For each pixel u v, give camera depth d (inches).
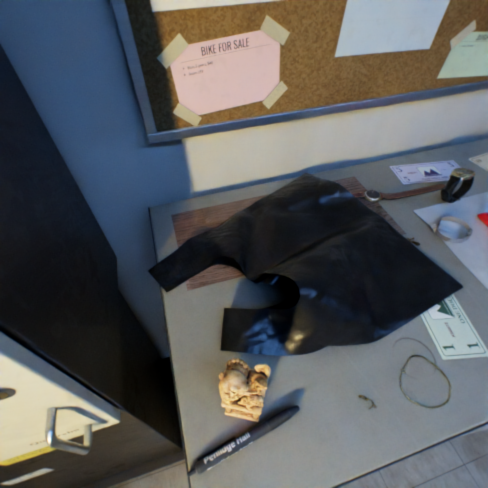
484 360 15.17
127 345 26.93
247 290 17.97
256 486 11.98
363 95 21.92
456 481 40.30
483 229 21.05
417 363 15.09
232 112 19.88
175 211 22.55
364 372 14.82
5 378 10.07
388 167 26.03
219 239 19.72
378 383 14.49
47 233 13.73
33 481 29.92
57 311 12.91
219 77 17.96
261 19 16.43
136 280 30.98
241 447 12.55
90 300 17.13
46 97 16.72
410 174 25.29
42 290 12.07
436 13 18.98
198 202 23.20
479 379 14.57
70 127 18.24
